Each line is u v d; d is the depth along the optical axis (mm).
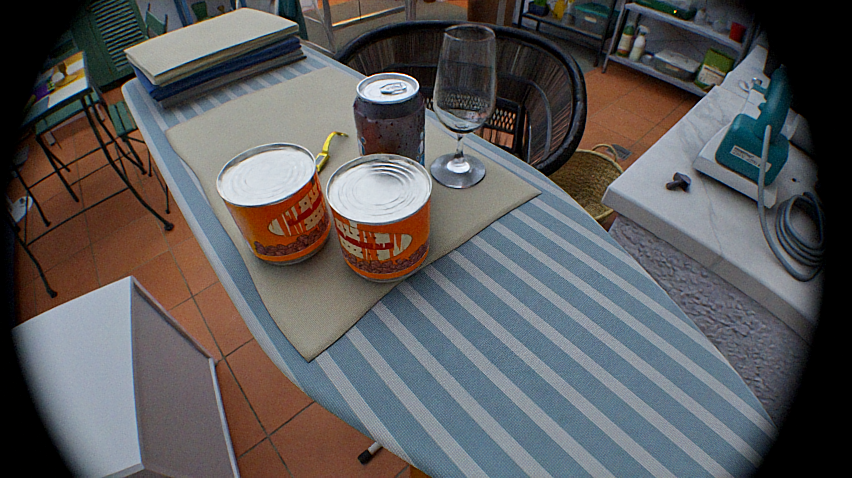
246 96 565
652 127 2108
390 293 314
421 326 293
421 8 3707
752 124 384
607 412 243
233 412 1068
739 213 401
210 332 1253
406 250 290
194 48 558
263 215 281
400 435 239
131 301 752
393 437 238
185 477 649
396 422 244
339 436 1026
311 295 312
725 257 359
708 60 2062
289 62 647
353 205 275
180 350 937
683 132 519
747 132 373
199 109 547
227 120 516
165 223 1560
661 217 400
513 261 335
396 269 303
